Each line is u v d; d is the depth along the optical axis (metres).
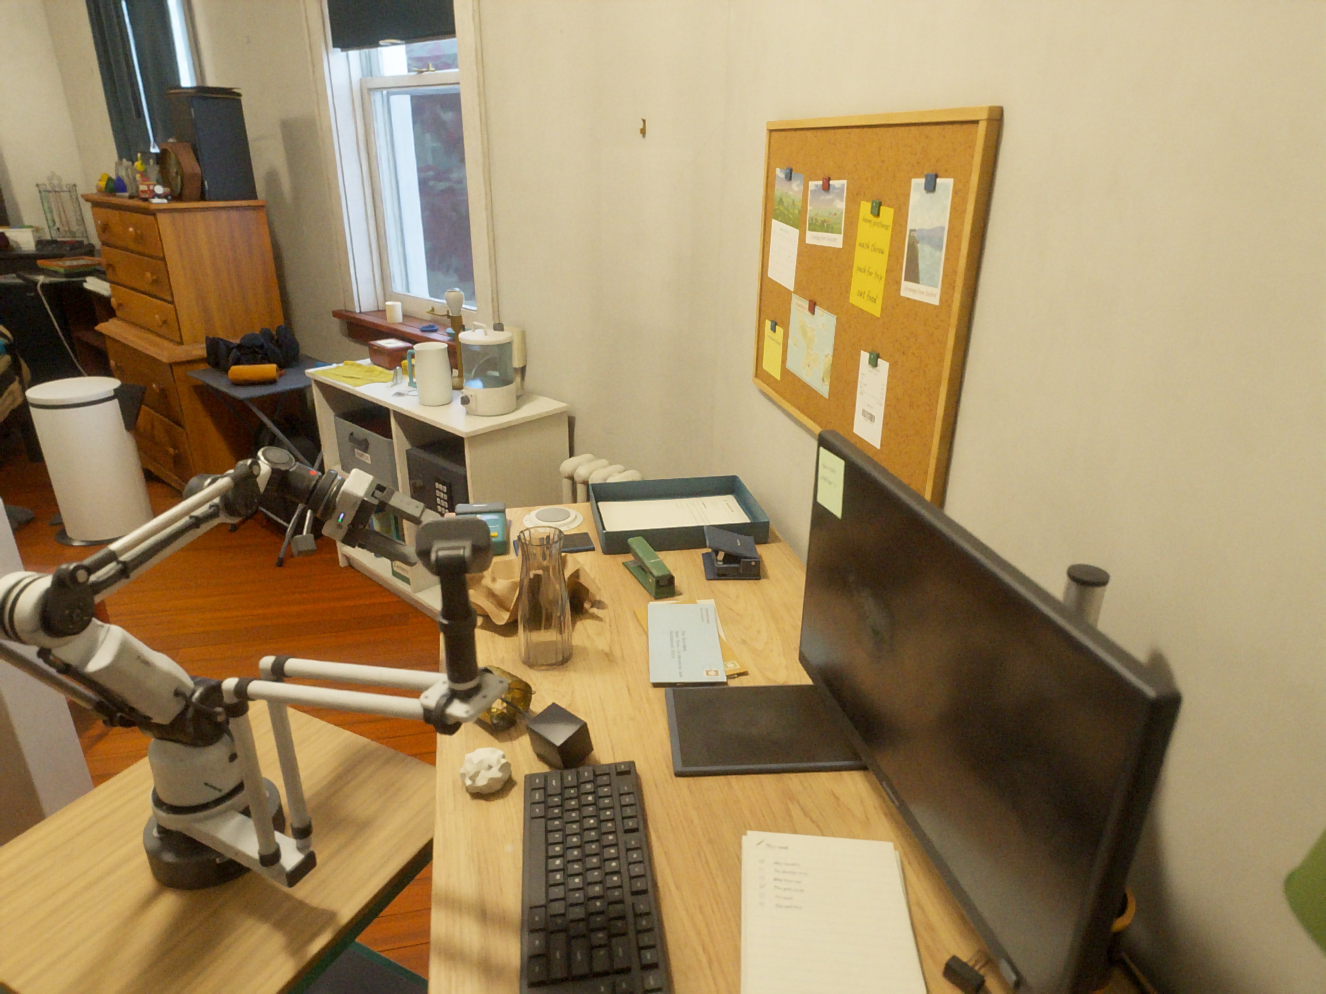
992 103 0.946
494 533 1.576
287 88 3.190
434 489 2.497
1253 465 0.660
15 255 4.855
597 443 2.517
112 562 0.815
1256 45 0.631
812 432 1.529
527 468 2.468
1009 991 0.773
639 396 2.336
